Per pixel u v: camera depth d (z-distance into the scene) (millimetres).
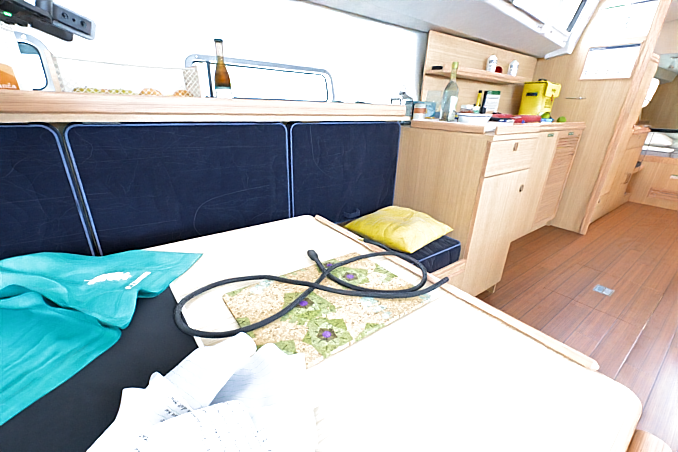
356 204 1470
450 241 1356
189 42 1171
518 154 1358
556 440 251
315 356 320
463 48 2029
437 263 1264
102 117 784
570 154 2545
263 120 1039
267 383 281
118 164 856
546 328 1492
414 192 1538
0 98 672
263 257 529
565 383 304
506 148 1273
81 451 228
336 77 1596
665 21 3082
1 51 689
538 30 2060
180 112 885
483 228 1382
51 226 812
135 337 337
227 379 266
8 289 339
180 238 1020
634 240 2568
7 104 681
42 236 807
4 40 688
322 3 1447
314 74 1548
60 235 830
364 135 1363
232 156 1037
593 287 1857
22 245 787
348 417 263
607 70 2327
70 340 325
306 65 1488
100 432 241
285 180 1195
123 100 799
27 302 348
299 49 1454
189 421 190
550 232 2678
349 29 1588
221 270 485
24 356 306
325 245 582
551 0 1923
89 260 489
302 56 1472
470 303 417
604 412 276
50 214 803
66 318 357
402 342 349
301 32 1439
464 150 1278
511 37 2085
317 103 1143
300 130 1165
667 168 3411
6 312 339
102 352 313
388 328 370
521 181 1470
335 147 1285
